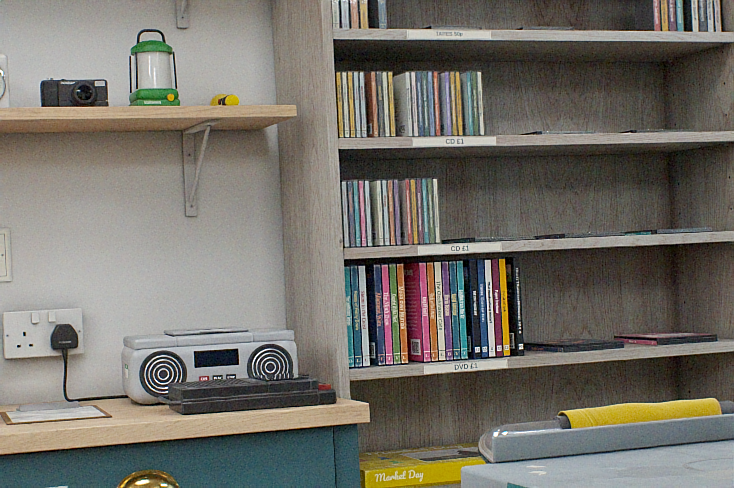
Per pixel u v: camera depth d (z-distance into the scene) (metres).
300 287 2.919
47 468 2.344
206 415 2.422
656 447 1.289
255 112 2.771
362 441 3.040
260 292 3.013
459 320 2.850
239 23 3.016
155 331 2.937
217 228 2.987
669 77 3.284
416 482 2.797
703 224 3.184
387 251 2.773
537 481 1.127
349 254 2.747
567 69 3.228
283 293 3.030
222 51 3.002
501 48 2.977
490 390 3.141
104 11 2.922
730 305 3.103
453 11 3.140
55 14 2.889
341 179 3.042
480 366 2.830
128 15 2.938
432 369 2.796
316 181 2.803
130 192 2.929
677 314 3.293
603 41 2.949
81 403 2.778
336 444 2.520
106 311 2.905
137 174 2.934
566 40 2.916
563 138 2.907
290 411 2.452
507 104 3.176
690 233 2.998
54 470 2.348
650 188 3.289
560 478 1.137
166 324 2.945
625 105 3.274
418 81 2.822
